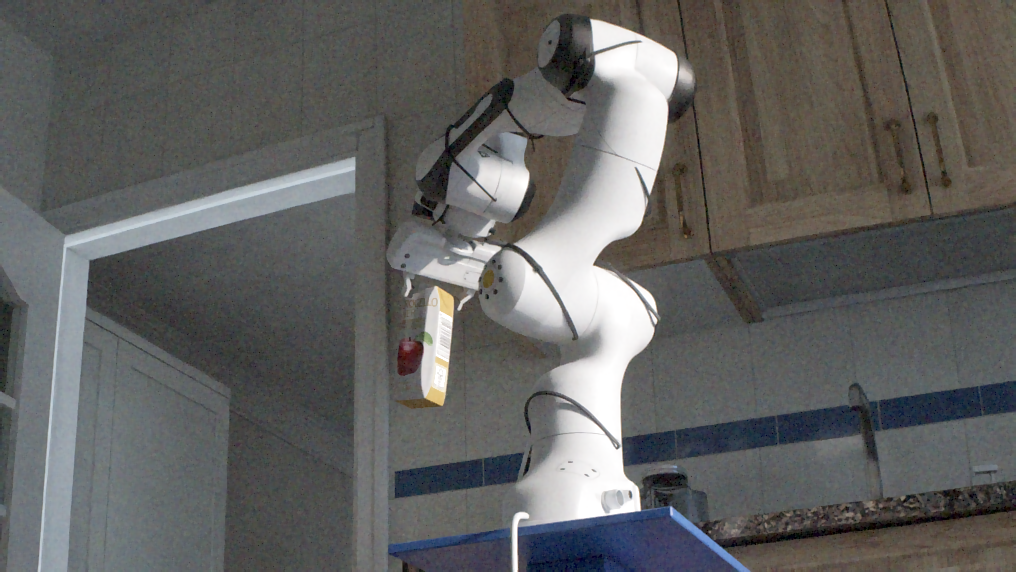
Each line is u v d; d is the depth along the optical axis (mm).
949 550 1791
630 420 2724
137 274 5261
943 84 2190
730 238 2348
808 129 2315
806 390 2546
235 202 3450
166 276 5273
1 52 3673
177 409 4901
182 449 4897
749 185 2360
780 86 2361
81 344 3738
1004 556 1744
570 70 1738
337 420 6745
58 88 3841
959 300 2417
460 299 2360
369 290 3110
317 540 6853
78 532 4358
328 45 3367
